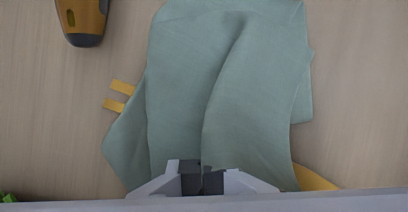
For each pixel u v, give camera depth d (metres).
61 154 0.216
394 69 0.177
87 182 0.214
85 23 0.176
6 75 0.217
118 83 0.179
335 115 0.184
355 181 0.186
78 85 0.209
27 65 0.214
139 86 0.179
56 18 0.207
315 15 0.181
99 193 0.214
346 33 0.179
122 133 0.183
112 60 0.203
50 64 0.211
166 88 0.176
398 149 0.180
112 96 0.206
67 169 0.216
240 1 0.176
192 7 0.180
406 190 0.078
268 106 0.164
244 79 0.150
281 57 0.167
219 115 0.137
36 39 0.211
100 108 0.208
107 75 0.205
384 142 0.181
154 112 0.177
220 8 0.179
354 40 0.179
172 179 0.107
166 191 0.104
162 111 0.178
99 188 0.213
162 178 0.107
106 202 0.077
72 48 0.207
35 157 0.219
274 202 0.074
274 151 0.157
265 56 0.159
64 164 0.216
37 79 0.213
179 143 0.184
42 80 0.213
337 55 0.181
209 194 0.115
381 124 0.180
